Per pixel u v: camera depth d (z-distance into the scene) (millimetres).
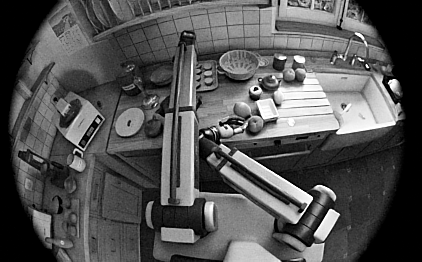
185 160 456
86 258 656
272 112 897
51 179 914
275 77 985
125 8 713
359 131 822
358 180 1394
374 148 1278
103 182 1107
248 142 897
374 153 1472
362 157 1499
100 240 895
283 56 999
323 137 943
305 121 867
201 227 381
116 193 1222
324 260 1088
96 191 1011
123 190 1329
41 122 981
